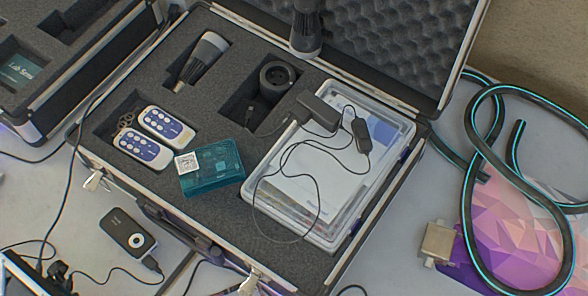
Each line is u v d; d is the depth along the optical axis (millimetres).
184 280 897
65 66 959
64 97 986
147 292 889
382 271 901
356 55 964
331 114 873
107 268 907
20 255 854
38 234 934
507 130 1016
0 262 802
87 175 982
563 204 929
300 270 808
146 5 1039
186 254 917
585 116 1094
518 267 900
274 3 988
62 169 988
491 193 958
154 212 867
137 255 894
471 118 978
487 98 1047
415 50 885
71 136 911
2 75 986
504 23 1038
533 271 897
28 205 958
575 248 913
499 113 1009
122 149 914
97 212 951
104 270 906
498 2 1010
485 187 963
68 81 974
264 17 1007
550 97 1109
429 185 969
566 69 1035
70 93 993
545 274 895
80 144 904
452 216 943
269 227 838
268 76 971
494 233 926
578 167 982
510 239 921
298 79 958
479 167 951
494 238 922
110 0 1083
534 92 1025
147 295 887
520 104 1041
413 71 906
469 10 788
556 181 970
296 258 816
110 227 915
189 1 1108
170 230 906
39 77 943
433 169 982
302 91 946
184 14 1017
